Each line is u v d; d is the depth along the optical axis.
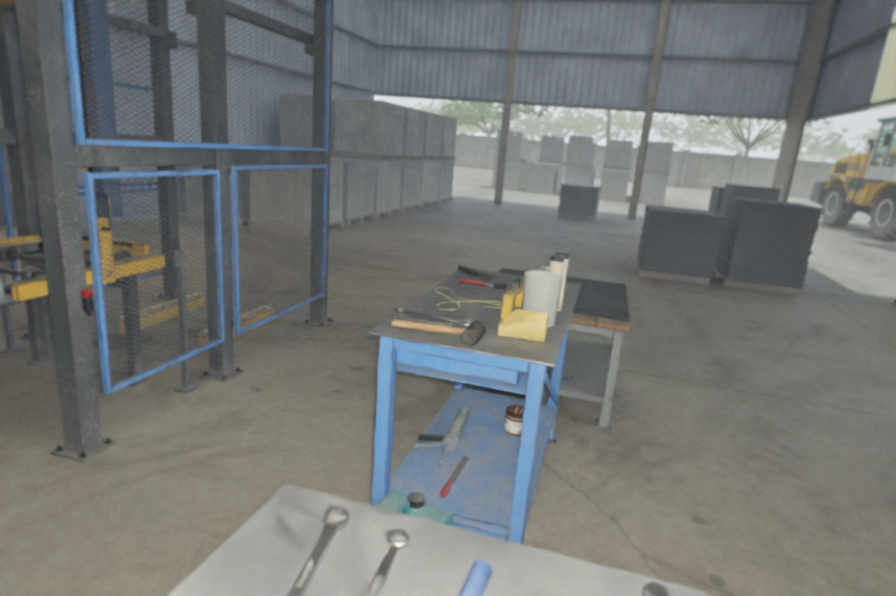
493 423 2.731
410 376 3.661
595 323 3.028
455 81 15.065
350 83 14.317
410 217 11.342
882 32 9.579
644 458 2.890
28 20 2.059
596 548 2.196
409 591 0.809
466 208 13.826
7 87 3.343
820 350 4.912
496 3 14.332
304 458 2.641
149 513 2.186
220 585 0.793
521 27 14.301
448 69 15.043
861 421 3.544
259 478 2.462
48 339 3.751
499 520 2.022
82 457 2.484
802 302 6.689
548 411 2.906
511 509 2.089
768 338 5.138
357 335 4.338
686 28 13.302
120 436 2.698
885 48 9.535
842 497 2.686
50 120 2.148
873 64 9.917
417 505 1.801
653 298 6.285
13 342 3.559
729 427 3.313
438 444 2.451
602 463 2.810
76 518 2.127
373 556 0.871
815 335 5.358
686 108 13.717
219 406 3.064
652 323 5.311
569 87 14.314
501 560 0.885
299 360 3.771
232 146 3.122
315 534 0.909
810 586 2.089
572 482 2.625
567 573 0.869
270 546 0.874
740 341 4.980
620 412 3.391
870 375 4.389
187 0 2.675
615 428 3.185
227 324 3.360
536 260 7.929
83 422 2.491
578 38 14.019
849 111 10.504
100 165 2.394
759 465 2.914
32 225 3.574
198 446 2.668
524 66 14.496
